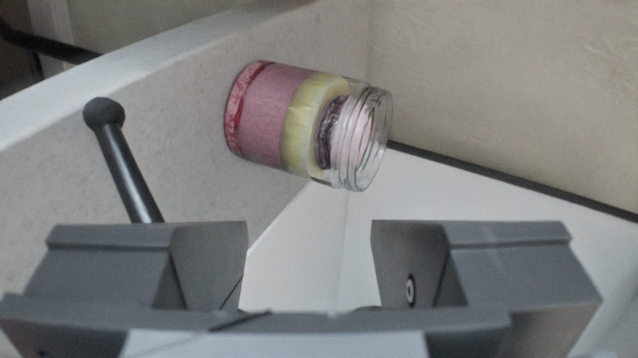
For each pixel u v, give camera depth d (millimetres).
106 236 73
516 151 479
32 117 153
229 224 128
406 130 535
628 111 393
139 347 52
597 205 403
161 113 212
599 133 420
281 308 455
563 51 399
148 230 74
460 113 489
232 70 257
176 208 246
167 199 236
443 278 76
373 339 54
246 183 315
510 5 402
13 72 769
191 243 86
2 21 584
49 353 62
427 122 515
